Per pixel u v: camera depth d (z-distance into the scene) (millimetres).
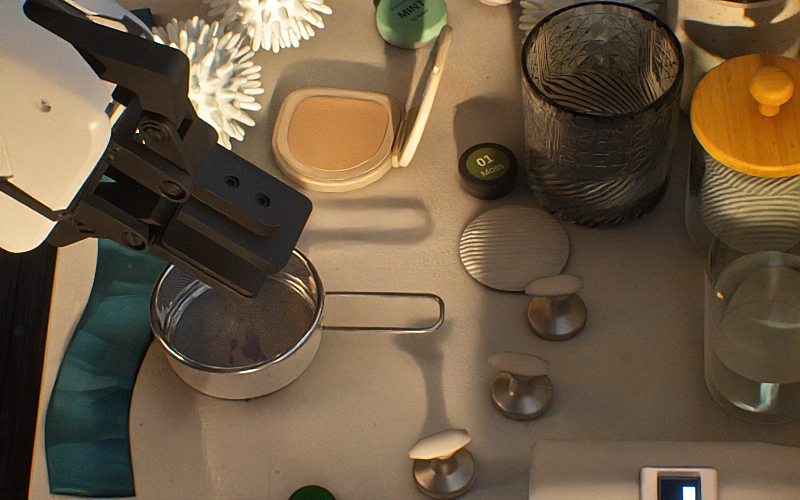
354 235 1063
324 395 1000
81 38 622
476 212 1069
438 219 1067
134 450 984
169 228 674
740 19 1025
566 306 1013
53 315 1040
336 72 1139
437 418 988
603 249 1049
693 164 1082
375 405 994
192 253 674
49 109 615
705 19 1034
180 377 1011
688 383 993
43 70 609
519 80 1128
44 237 673
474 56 1141
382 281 1043
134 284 1049
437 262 1049
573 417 984
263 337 1023
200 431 990
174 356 982
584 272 1040
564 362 1005
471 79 1130
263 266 660
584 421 982
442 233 1061
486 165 1073
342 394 1000
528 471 966
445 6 1149
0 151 637
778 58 1006
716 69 1003
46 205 652
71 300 1045
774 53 1051
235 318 1033
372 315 1029
